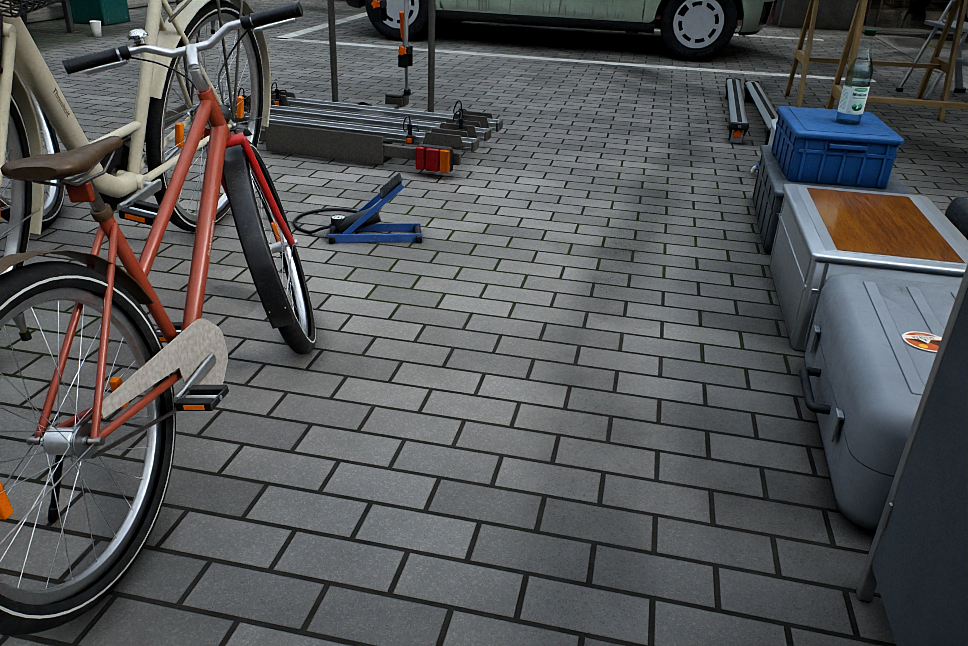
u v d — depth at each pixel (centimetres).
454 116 341.5
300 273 208.2
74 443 111.0
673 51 621.4
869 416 132.3
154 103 213.2
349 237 254.0
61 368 117.6
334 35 378.3
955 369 101.9
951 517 97.5
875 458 132.3
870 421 131.9
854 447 136.0
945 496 99.9
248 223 156.5
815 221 208.7
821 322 175.1
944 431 102.7
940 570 98.6
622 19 619.0
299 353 179.6
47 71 167.2
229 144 159.4
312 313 199.9
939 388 106.0
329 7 372.3
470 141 331.4
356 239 254.6
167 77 213.8
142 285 131.0
